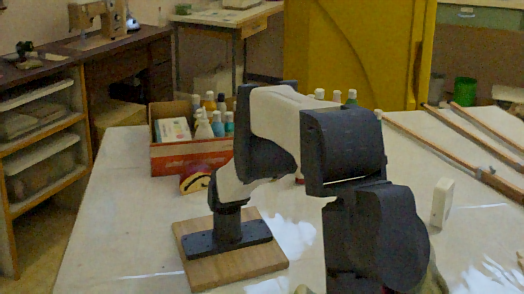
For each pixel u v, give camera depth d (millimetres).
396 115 1751
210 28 3432
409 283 394
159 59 2921
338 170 455
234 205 982
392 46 2043
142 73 2897
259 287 918
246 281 933
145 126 1625
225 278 918
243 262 958
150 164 1373
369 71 2065
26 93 2178
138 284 921
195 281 906
